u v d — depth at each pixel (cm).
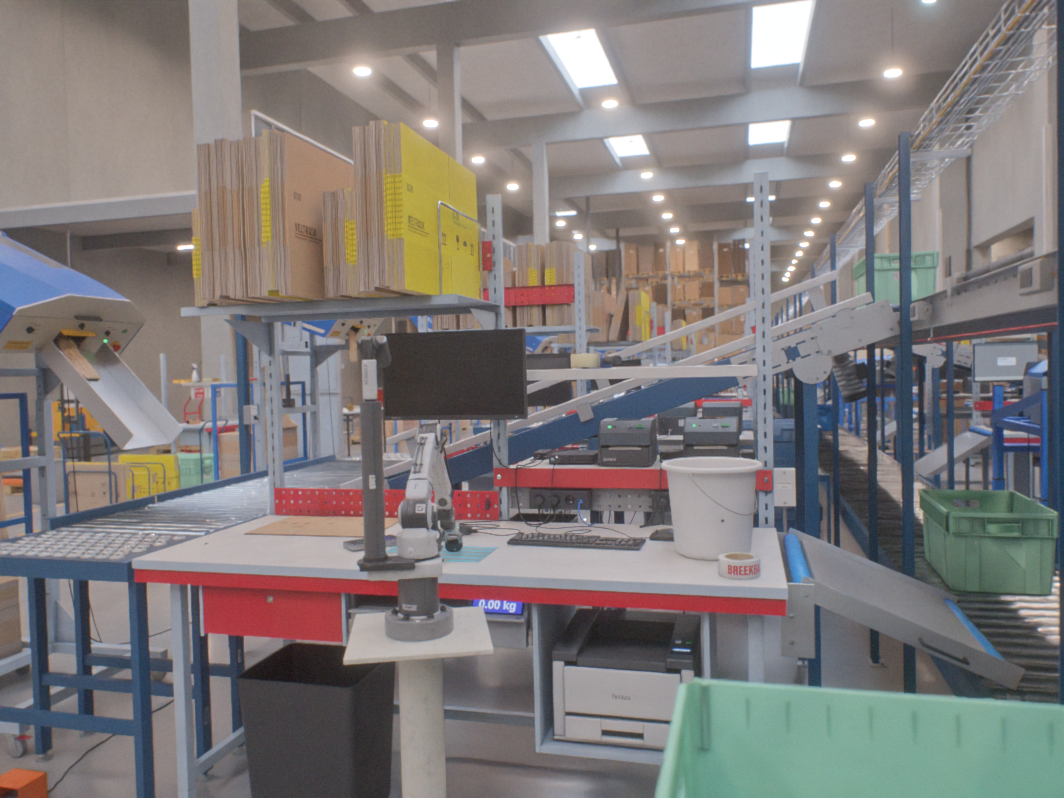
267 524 307.1
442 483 227.5
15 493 1038.3
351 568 237.3
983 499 365.4
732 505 232.5
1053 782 99.9
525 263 473.2
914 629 203.4
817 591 209.0
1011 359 651.4
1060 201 152.2
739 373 267.0
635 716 223.2
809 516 323.2
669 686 220.5
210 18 1090.2
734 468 230.1
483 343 282.2
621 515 408.8
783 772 108.0
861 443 894.9
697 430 297.1
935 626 216.8
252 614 249.9
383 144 235.8
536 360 481.5
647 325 828.0
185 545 275.4
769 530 276.0
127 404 354.8
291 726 256.1
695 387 332.9
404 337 289.8
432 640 191.9
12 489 1037.0
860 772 105.6
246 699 259.6
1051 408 363.6
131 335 382.3
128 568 257.8
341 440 1111.5
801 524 386.6
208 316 1107.7
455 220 277.6
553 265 469.7
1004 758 101.3
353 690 250.7
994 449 506.9
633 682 223.0
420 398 289.1
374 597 252.4
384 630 200.2
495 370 281.5
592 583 218.4
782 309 1232.6
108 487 766.0
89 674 333.9
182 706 262.0
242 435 522.5
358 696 253.4
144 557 258.6
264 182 243.3
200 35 1095.1
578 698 227.2
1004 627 277.1
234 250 249.8
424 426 219.4
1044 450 426.2
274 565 243.6
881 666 385.1
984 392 808.8
